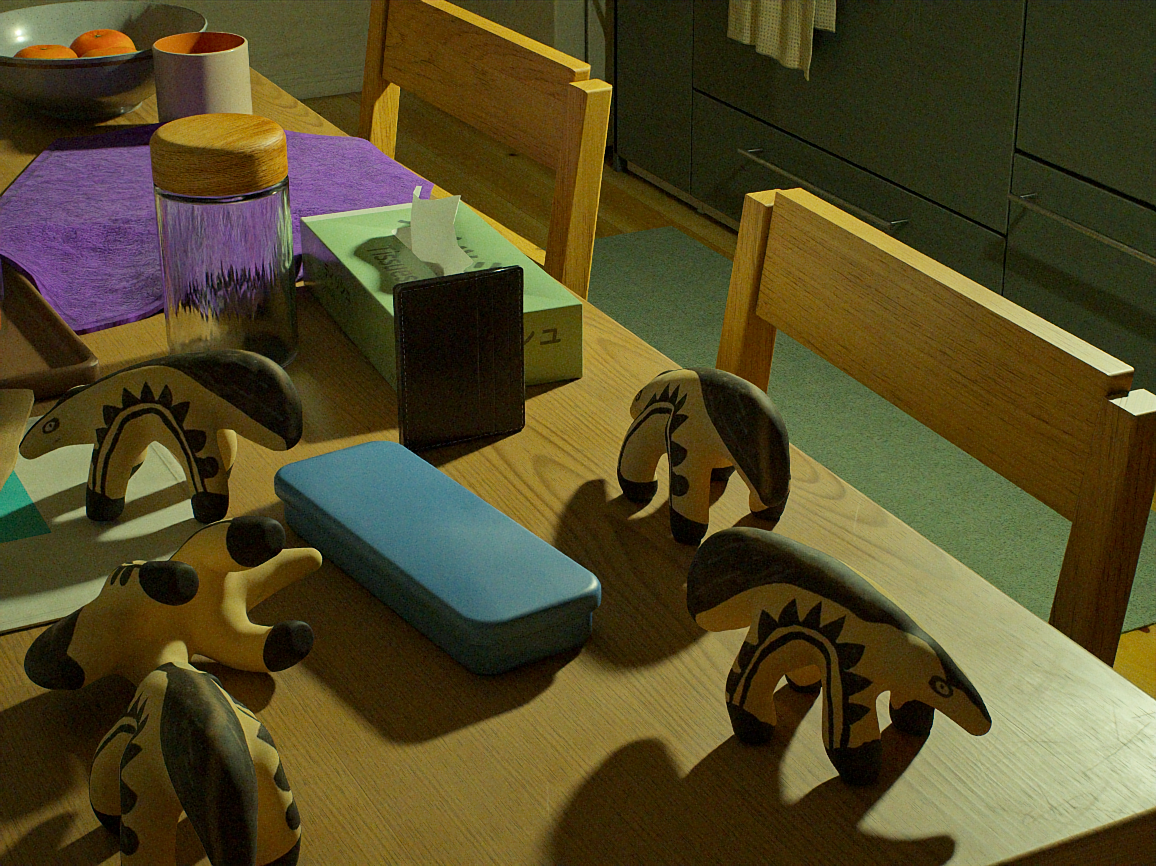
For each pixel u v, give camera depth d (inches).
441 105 74.41
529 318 50.43
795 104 134.10
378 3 77.93
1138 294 107.87
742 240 56.21
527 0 158.15
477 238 55.18
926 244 124.06
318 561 39.90
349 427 49.03
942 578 42.19
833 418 116.67
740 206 142.91
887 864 33.49
